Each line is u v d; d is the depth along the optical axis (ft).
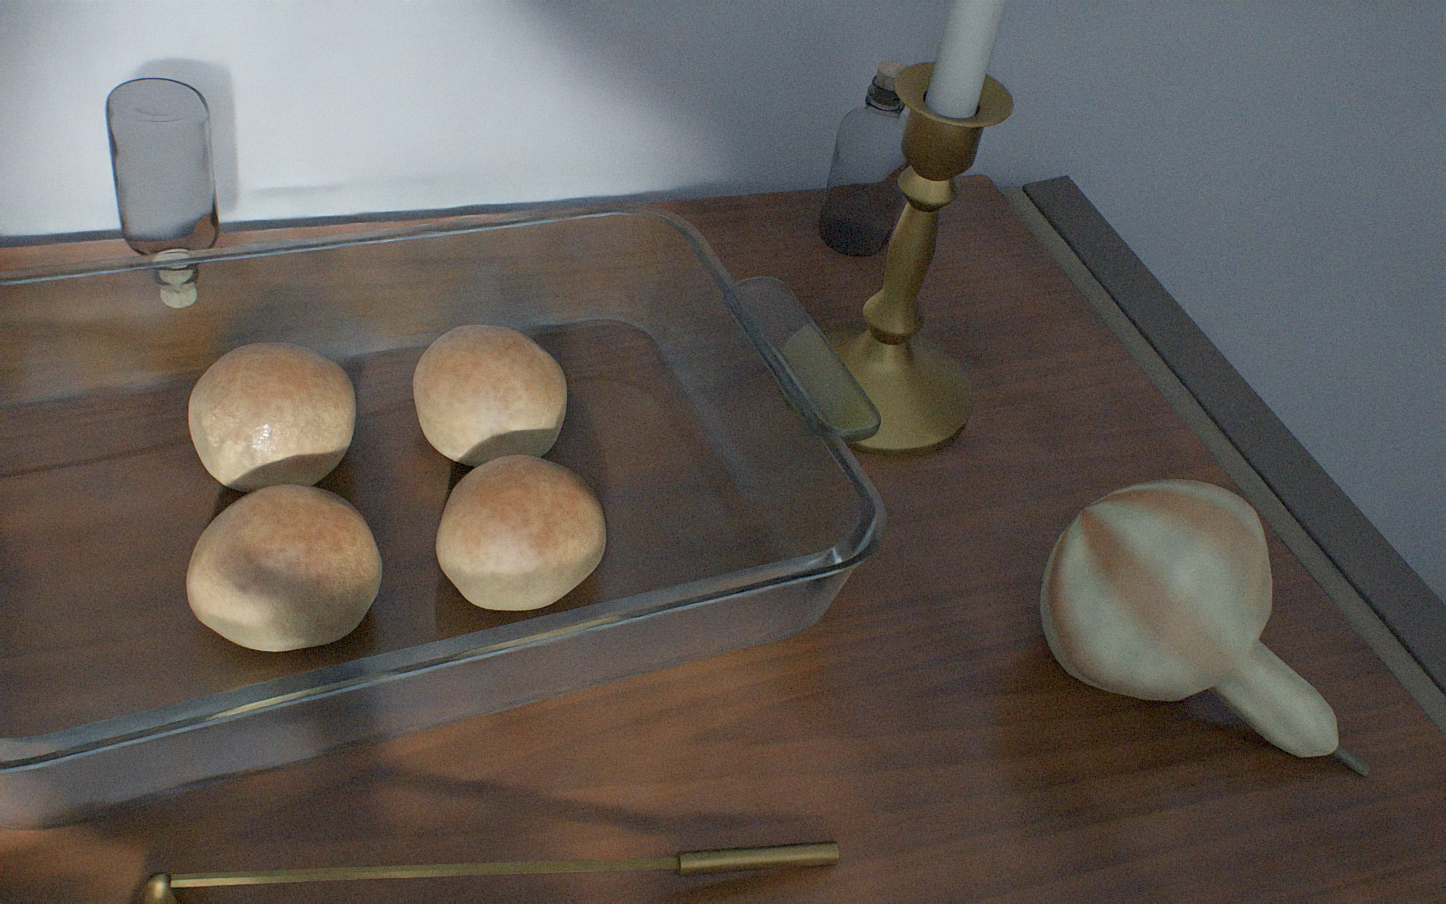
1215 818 2.052
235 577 1.908
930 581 2.277
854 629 2.187
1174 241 3.548
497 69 2.674
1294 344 3.949
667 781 1.960
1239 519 2.021
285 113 2.596
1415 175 3.683
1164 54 3.174
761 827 1.933
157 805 1.837
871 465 2.438
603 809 1.917
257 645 1.949
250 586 1.904
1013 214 3.012
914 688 2.128
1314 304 3.871
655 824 1.913
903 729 2.075
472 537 2.013
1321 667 2.275
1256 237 3.635
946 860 1.941
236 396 2.101
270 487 1.998
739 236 2.826
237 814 1.843
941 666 2.163
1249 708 2.097
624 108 2.810
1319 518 2.540
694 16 2.739
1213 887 1.976
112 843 1.797
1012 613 2.256
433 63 2.627
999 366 2.666
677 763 1.981
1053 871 1.954
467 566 2.019
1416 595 2.436
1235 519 2.016
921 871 1.924
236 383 2.113
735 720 2.043
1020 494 2.442
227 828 1.828
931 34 2.940
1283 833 2.053
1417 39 3.395
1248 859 2.015
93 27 2.406
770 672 2.109
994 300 2.802
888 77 2.641
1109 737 2.120
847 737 2.051
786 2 2.785
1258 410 2.708
